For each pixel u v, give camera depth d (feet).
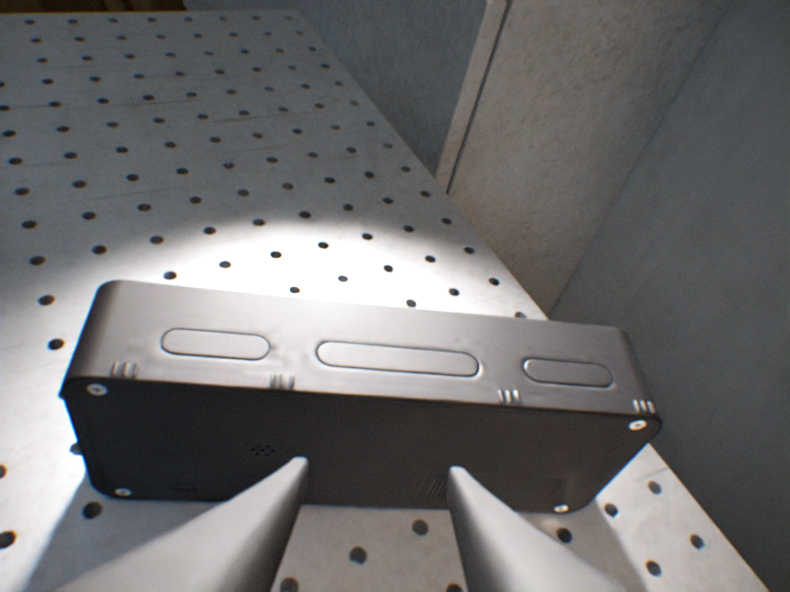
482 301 1.044
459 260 1.103
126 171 1.084
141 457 0.637
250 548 0.304
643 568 0.778
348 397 0.577
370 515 0.753
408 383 0.599
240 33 1.504
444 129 1.659
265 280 0.977
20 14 1.361
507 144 1.786
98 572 0.256
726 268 2.006
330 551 0.714
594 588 0.271
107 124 1.167
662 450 2.413
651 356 2.354
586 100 1.813
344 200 1.152
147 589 0.241
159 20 1.467
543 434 0.647
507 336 0.667
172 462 0.648
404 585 0.705
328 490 0.715
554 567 0.294
